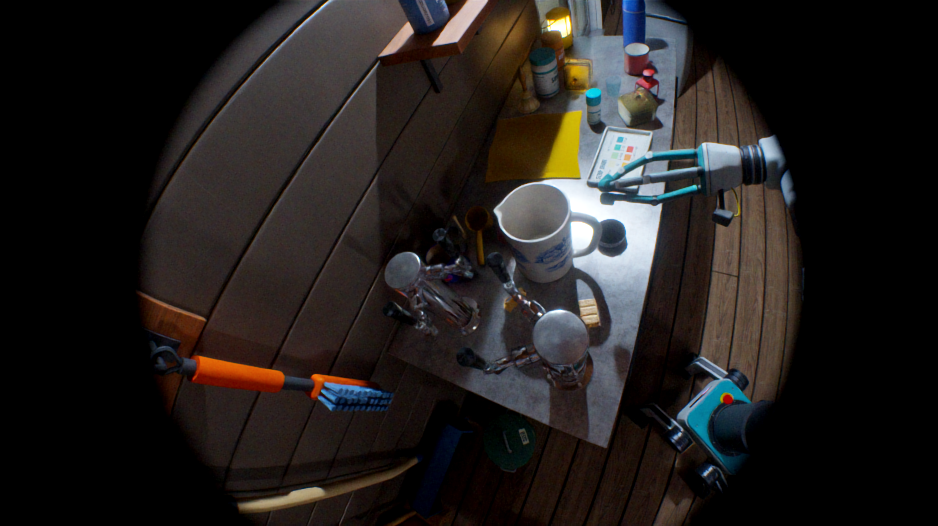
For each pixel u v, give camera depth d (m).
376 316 0.762
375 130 0.619
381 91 0.603
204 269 0.394
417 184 0.784
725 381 0.903
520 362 0.413
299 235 0.525
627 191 0.781
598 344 0.654
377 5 0.525
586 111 0.892
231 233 0.419
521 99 1.014
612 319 0.665
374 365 0.798
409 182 0.755
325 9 0.438
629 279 0.688
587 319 0.669
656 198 0.480
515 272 0.797
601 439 0.575
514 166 0.948
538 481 1.306
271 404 0.539
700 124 1.765
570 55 1.105
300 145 0.483
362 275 0.687
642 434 1.242
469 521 1.322
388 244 0.740
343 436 0.748
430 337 0.803
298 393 0.593
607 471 1.229
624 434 1.268
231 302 0.440
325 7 0.437
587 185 0.832
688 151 0.423
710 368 1.032
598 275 0.717
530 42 1.195
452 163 0.905
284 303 0.527
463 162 0.958
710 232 1.487
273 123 0.432
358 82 0.549
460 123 0.891
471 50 0.844
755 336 1.218
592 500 1.208
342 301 0.651
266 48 0.382
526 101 1.008
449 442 1.049
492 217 0.898
